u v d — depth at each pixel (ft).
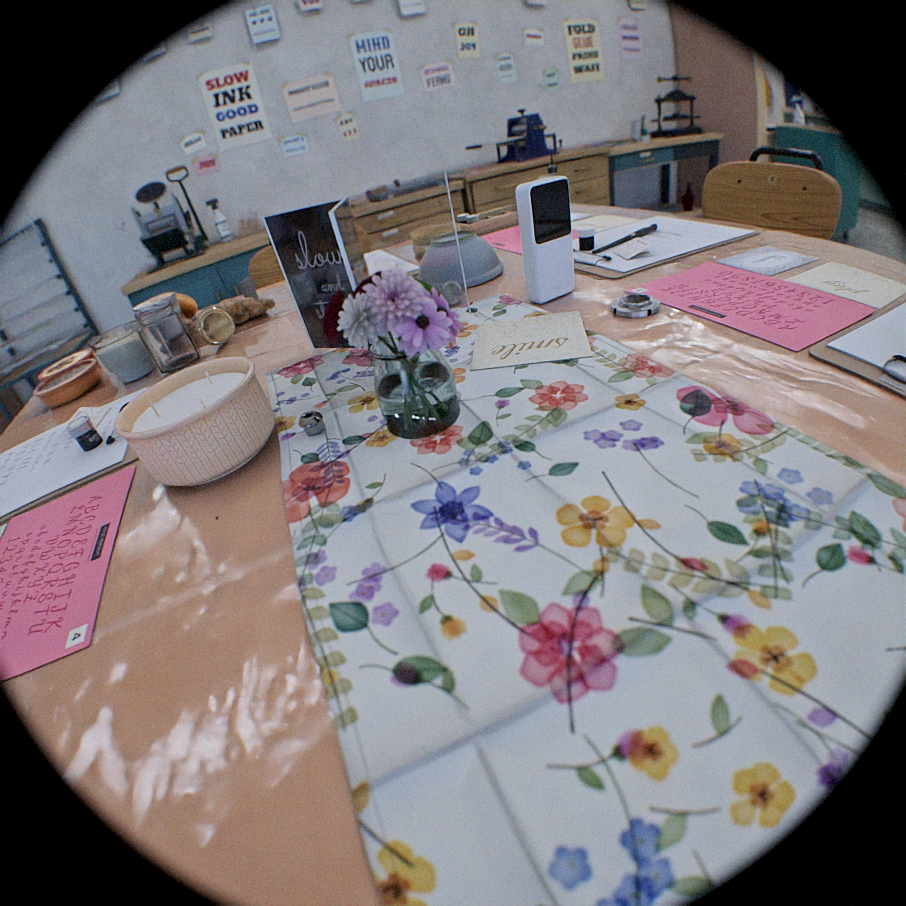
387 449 1.257
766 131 9.180
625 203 11.003
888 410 0.975
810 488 0.845
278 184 7.866
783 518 0.806
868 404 1.009
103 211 6.858
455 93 8.204
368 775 0.601
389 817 0.551
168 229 6.207
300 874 0.508
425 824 0.538
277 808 0.583
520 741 0.605
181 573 1.018
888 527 0.725
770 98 13.671
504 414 1.283
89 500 1.369
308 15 6.528
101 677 0.810
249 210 7.892
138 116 6.329
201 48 6.150
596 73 8.964
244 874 0.509
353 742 0.643
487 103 8.529
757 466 0.926
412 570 0.893
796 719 0.536
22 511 1.408
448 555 0.906
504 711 0.643
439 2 7.159
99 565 1.090
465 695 0.674
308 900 0.479
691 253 2.122
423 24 7.302
